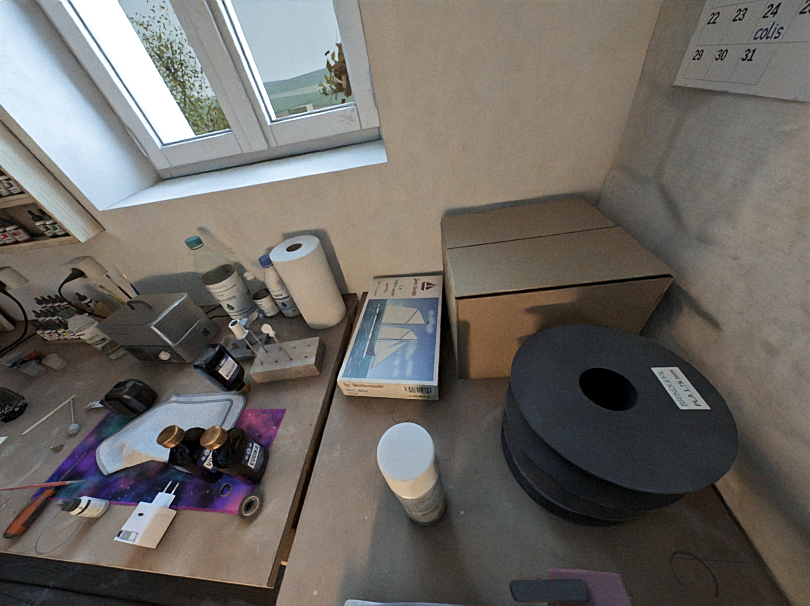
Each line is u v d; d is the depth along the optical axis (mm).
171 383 700
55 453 604
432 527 395
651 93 442
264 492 470
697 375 295
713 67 332
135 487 515
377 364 555
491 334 466
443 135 544
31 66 626
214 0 594
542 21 428
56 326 890
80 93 710
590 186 584
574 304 414
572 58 454
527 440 334
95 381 757
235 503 464
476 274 441
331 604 356
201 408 621
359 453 490
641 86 461
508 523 384
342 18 595
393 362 552
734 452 241
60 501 443
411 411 531
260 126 751
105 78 707
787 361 285
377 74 489
